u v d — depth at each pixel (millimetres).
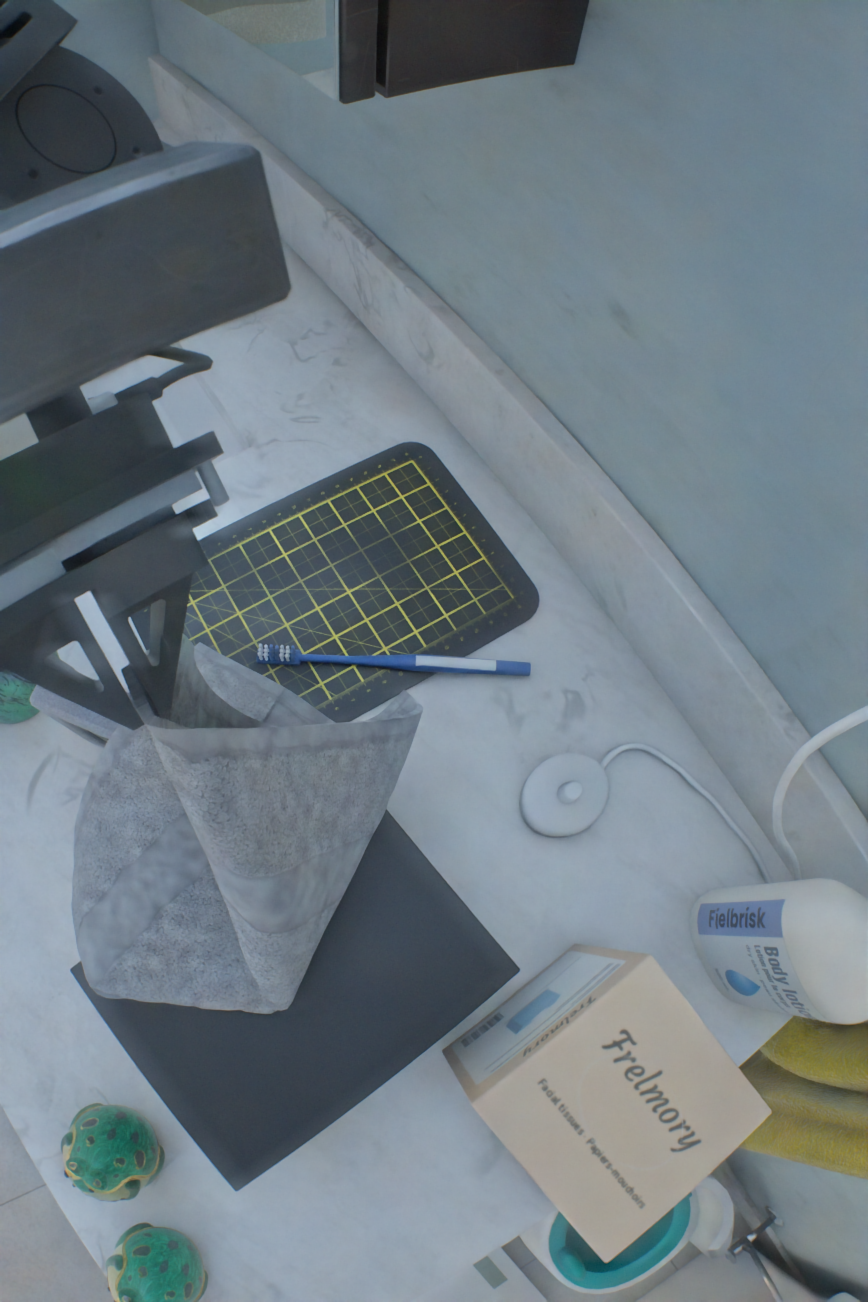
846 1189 609
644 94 243
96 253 83
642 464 403
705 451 350
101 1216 353
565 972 380
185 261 91
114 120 129
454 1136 382
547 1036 301
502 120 325
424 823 449
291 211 578
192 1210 359
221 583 497
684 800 459
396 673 479
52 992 401
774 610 365
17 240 76
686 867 443
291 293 605
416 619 493
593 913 432
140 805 352
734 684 405
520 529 524
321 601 495
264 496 526
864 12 145
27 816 439
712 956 400
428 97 360
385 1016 346
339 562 506
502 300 430
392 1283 347
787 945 315
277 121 531
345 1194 368
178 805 346
